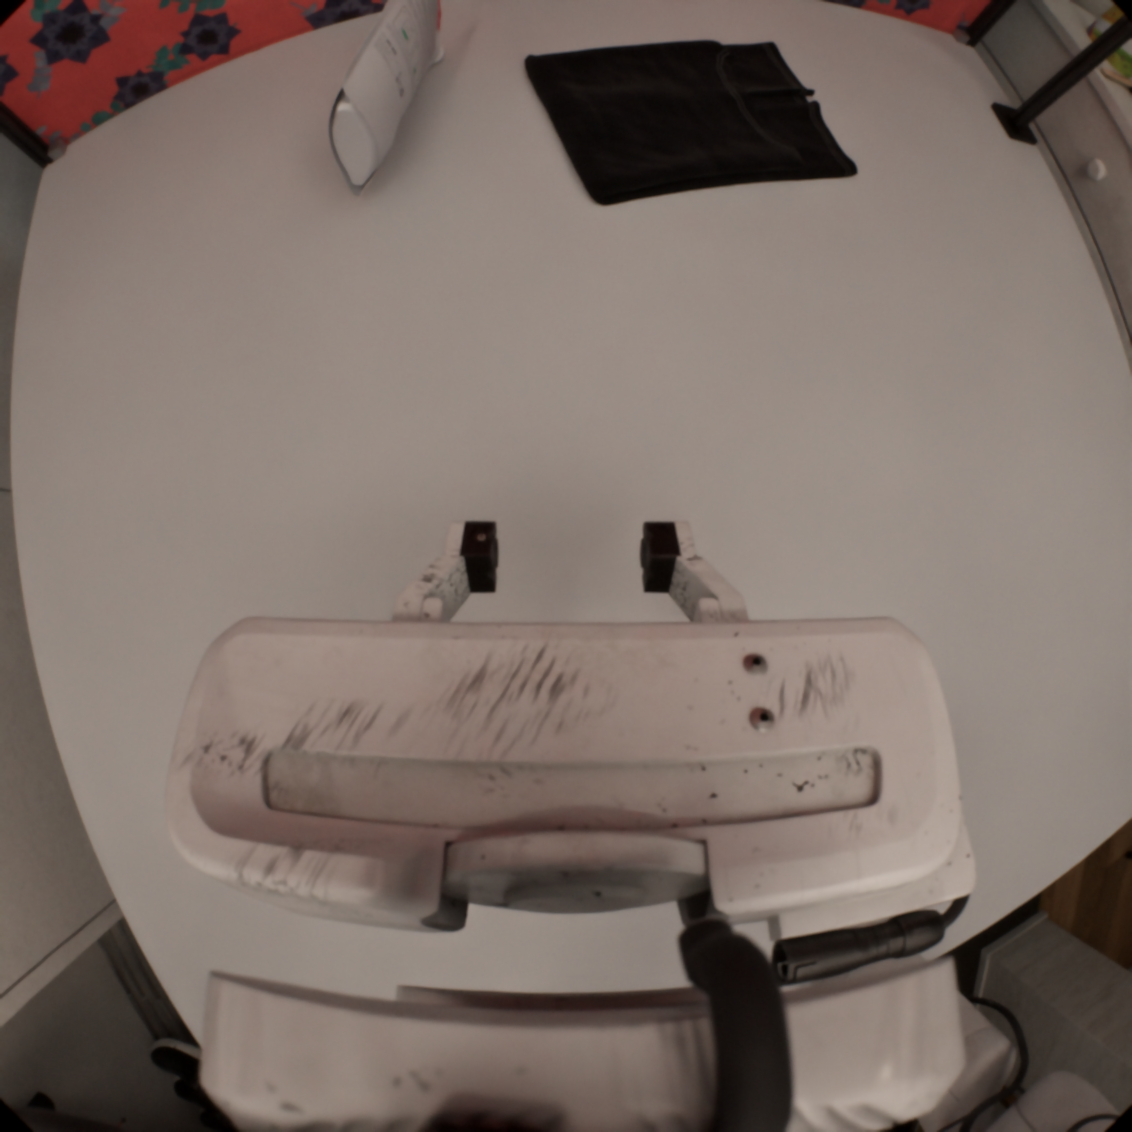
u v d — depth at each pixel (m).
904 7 0.423
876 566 0.431
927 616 0.435
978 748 0.440
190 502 0.393
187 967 0.386
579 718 0.126
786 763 0.120
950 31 0.450
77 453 0.384
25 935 0.320
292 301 0.399
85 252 0.381
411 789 0.116
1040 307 0.451
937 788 0.110
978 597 0.439
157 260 0.389
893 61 0.444
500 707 0.127
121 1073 0.633
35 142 0.329
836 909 0.105
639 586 0.417
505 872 0.094
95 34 0.256
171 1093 0.732
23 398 0.377
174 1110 0.702
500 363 0.411
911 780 0.112
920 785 0.111
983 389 0.442
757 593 0.423
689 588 0.171
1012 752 0.443
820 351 0.429
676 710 0.127
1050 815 0.450
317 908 0.102
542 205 0.413
